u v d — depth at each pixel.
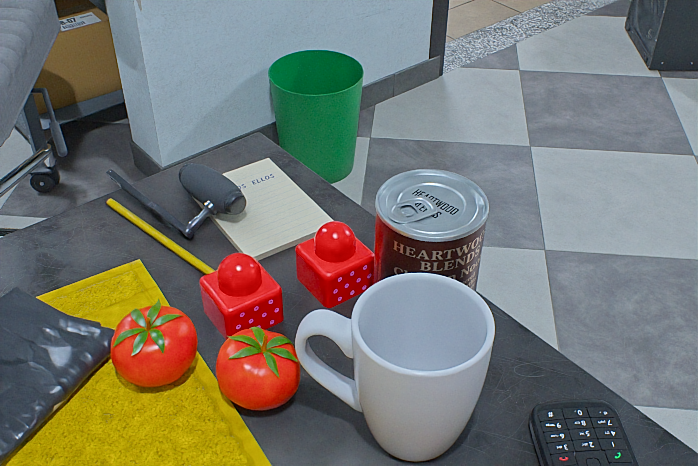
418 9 2.255
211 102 1.946
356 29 2.138
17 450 0.511
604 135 2.208
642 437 0.529
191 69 1.860
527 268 1.782
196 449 0.512
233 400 0.526
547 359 0.581
